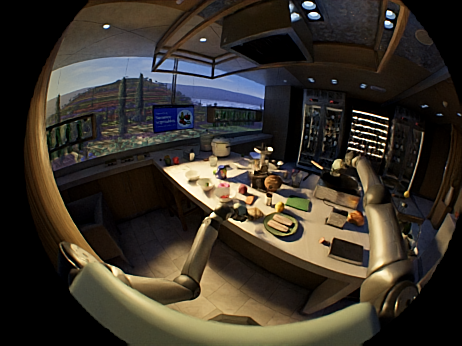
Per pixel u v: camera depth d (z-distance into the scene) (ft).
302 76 7.711
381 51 1.899
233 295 2.727
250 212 2.628
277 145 14.460
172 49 2.782
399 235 0.350
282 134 13.814
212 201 3.063
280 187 3.540
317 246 1.805
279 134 14.029
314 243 1.881
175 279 0.889
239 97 11.147
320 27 2.325
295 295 2.594
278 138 14.205
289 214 2.707
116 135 4.737
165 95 6.383
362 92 7.159
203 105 8.637
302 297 2.462
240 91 11.045
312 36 2.965
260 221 2.510
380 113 7.664
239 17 2.283
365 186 1.075
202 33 3.681
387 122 7.462
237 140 10.384
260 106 13.912
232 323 1.417
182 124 6.937
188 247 4.445
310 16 1.999
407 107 4.906
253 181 4.143
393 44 0.777
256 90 12.733
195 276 0.995
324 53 3.908
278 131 14.023
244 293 2.821
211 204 2.949
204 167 5.008
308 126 12.190
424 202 4.337
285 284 3.085
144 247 3.798
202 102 8.506
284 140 13.822
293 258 1.712
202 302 2.319
